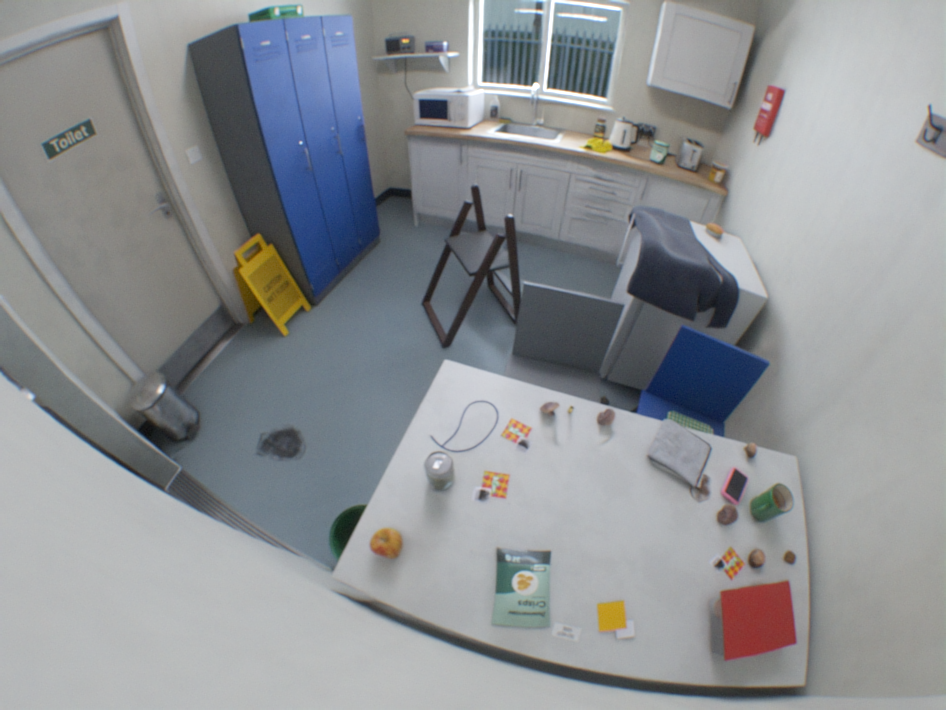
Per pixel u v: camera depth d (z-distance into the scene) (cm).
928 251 42.8
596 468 82.7
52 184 80.4
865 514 50.0
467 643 67.4
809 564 61.8
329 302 234.7
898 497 41.8
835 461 67.0
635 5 159.6
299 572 64.6
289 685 13.7
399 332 215.7
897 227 53.5
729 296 120.8
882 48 43.9
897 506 41.2
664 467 81.2
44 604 5.6
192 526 41.0
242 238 195.4
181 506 49.8
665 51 158.8
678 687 58.1
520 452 86.0
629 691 46.7
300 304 221.0
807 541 66.5
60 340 97.8
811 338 91.6
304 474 151.7
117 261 125.4
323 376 191.5
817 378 84.6
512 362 143.0
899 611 28.8
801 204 104.3
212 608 18.4
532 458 84.9
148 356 157.0
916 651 20.0
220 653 12.8
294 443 162.3
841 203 78.8
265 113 135.3
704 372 115.4
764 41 124.4
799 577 57.1
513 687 34.6
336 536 113.8
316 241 208.7
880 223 60.4
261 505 139.2
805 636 46.6
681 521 72.0
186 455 151.6
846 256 76.5
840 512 58.6
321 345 207.4
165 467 136.6
